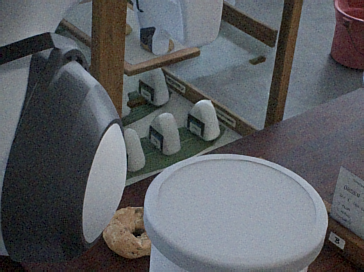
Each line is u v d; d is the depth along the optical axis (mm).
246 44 4110
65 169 431
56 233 439
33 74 447
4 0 454
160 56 1419
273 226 955
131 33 1475
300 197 1005
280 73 1536
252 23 1530
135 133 1502
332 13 4516
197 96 1717
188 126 1636
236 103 3643
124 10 1197
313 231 952
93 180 445
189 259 905
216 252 908
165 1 878
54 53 452
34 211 432
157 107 1708
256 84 3798
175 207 964
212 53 3996
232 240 927
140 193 1307
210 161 1046
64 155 431
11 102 439
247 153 1429
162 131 1548
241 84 3783
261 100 3687
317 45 4184
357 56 3976
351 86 3878
